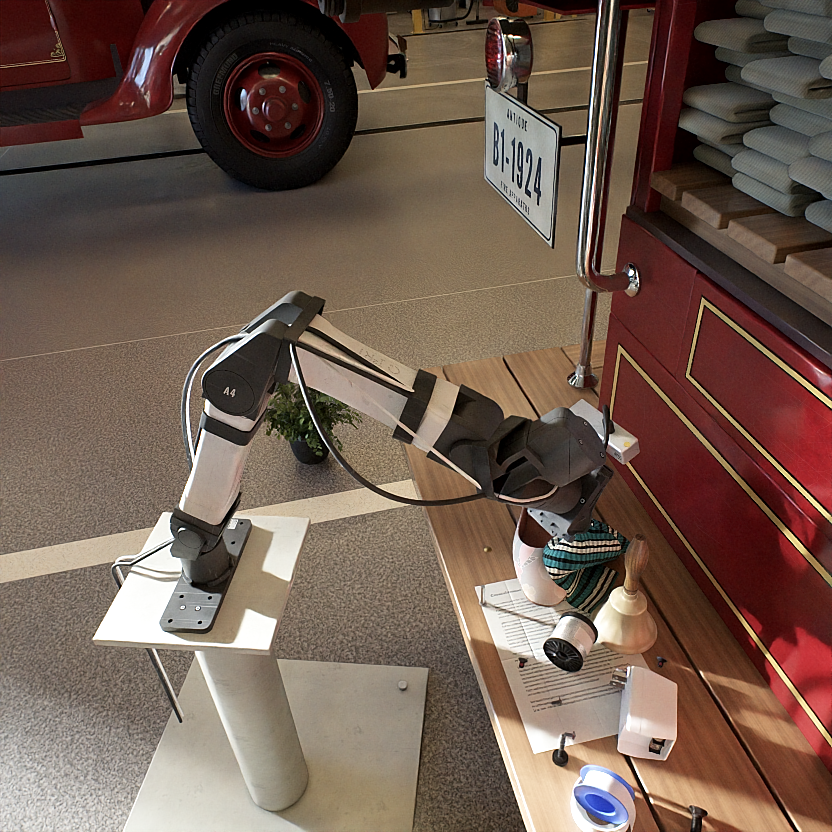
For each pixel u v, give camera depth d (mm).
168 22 3554
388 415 689
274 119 3837
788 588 746
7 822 1313
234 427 774
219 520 873
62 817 1315
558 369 1379
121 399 2452
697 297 814
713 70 874
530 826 712
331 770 1346
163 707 1486
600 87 798
